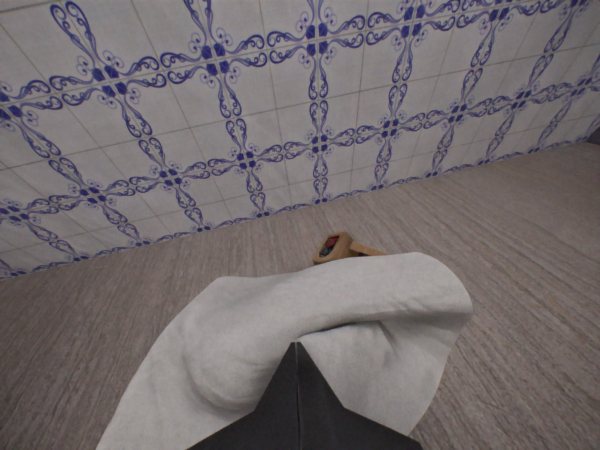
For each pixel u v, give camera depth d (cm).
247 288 20.7
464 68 22.7
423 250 22.8
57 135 19.4
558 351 14.3
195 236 31.1
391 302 11.9
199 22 16.2
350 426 6.3
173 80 18.4
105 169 22.4
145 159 22.6
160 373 15.3
